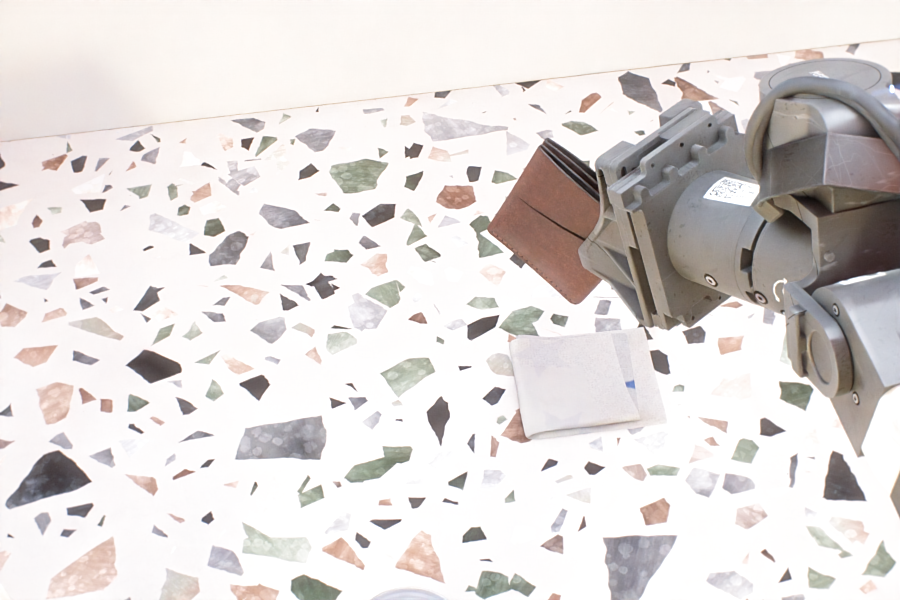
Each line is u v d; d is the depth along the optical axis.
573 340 1.365
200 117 1.586
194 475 1.296
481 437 1.307
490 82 1.596
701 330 1.371
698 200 0.812
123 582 1.231
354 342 1.382
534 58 1.581
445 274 1.430
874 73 0.737
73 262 1.464
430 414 1.325
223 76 1.554
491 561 1.227
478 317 1.394
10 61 1.515
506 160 1.525
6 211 1.513
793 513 1.242
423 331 1.386
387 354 1.371
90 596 1.225
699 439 1.294
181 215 1.498
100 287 1.441
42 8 1.478
